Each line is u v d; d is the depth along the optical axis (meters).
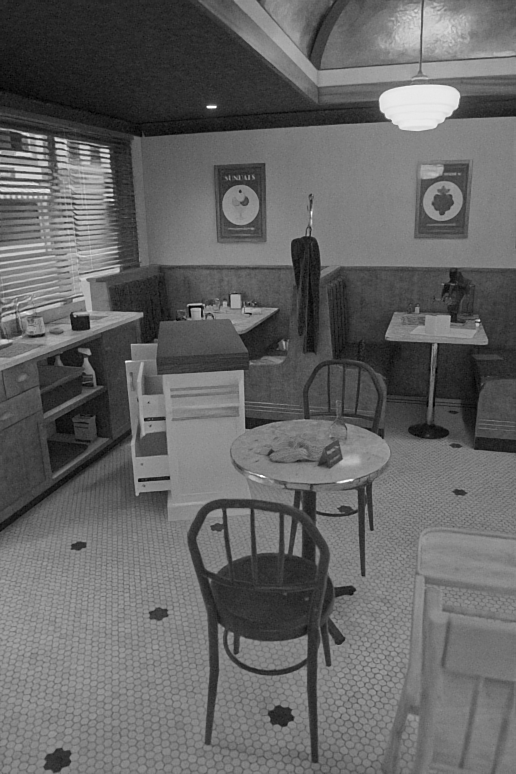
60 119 3.870
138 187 5.100
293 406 4.182
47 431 3.953
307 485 1.860
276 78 3.348
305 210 4.838
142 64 2.948
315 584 1.529
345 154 4.614
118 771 1.666
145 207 5.243
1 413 2.852
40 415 3.156
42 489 3.215
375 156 4.553
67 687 1.981
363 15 3.862
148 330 5.050
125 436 4.216
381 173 4.578
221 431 2.995
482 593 2.429
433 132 4.379
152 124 4.861
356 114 4.434
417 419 4.475
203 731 1.802
